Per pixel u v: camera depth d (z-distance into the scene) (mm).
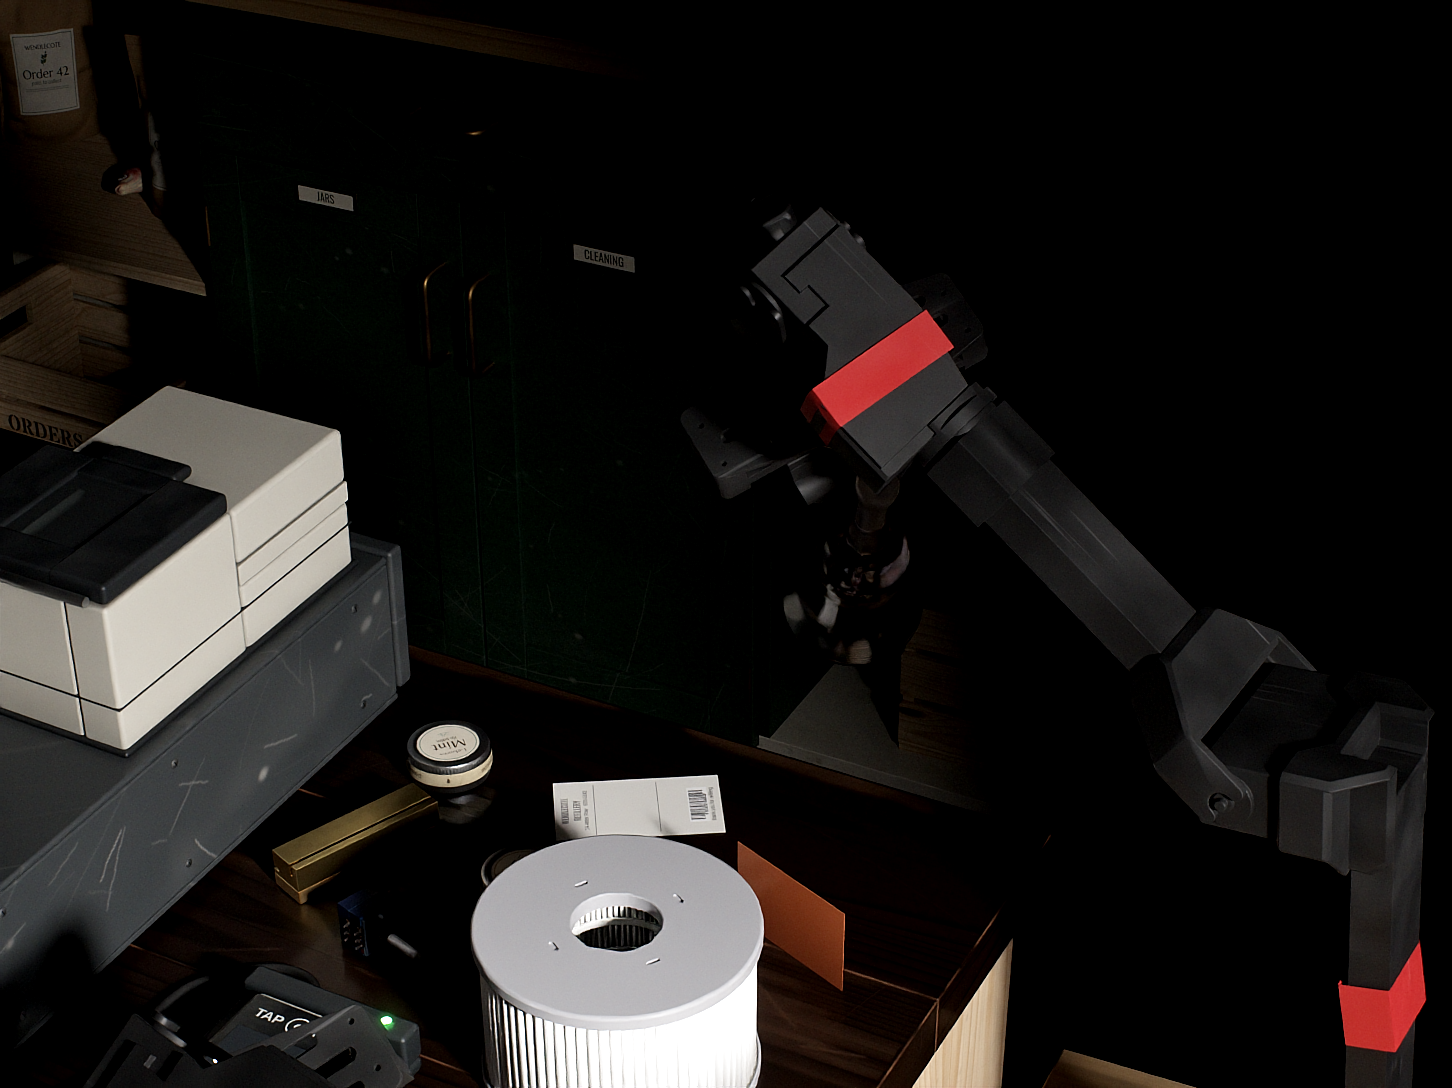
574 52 2708
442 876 1548
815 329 1185
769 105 2631
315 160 2950
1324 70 2627
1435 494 2566
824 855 1565
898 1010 1448
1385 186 2395
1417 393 2911
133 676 1444
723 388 1309
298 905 1525
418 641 3232
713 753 1652
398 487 3136
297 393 3141
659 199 2759
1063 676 2894
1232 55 2674
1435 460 2518
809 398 1186
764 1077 1403
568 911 1371
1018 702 2938
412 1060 1390
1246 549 2656
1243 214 2912
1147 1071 2744
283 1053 1013
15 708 1483
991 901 1527
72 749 1462
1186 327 2667
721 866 1403
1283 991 2849
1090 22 2686
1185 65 2649
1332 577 3076
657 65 2669
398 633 1672
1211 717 1161
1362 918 1180
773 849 1570
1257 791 1149
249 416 1589
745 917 1367
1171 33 2662
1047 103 2558
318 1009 1398
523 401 2984
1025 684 2925
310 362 3107
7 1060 1409
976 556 3111
